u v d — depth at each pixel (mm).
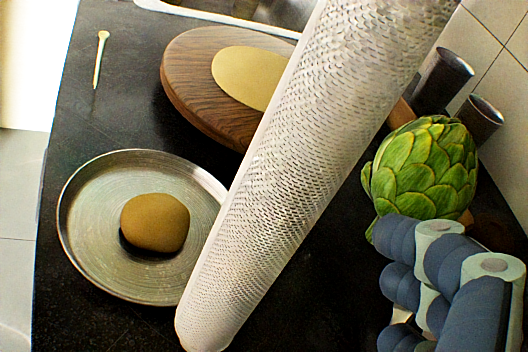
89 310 301
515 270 74
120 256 339
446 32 774
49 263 312
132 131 440
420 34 133
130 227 339
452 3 128
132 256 344
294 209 188
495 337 57
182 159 419
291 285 386
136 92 483
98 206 362
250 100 480
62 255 321
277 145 175
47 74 1326
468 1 721
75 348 277
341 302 392
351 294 403
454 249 88
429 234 96
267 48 585
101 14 570
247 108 474
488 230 531
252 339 336
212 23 658
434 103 685
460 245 88
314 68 152
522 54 616
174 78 464
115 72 494
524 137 612
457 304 70
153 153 412
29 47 1235
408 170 362
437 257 90
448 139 361
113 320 303
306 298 382
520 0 614
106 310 306
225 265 224
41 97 1383
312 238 433
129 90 481
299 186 180
